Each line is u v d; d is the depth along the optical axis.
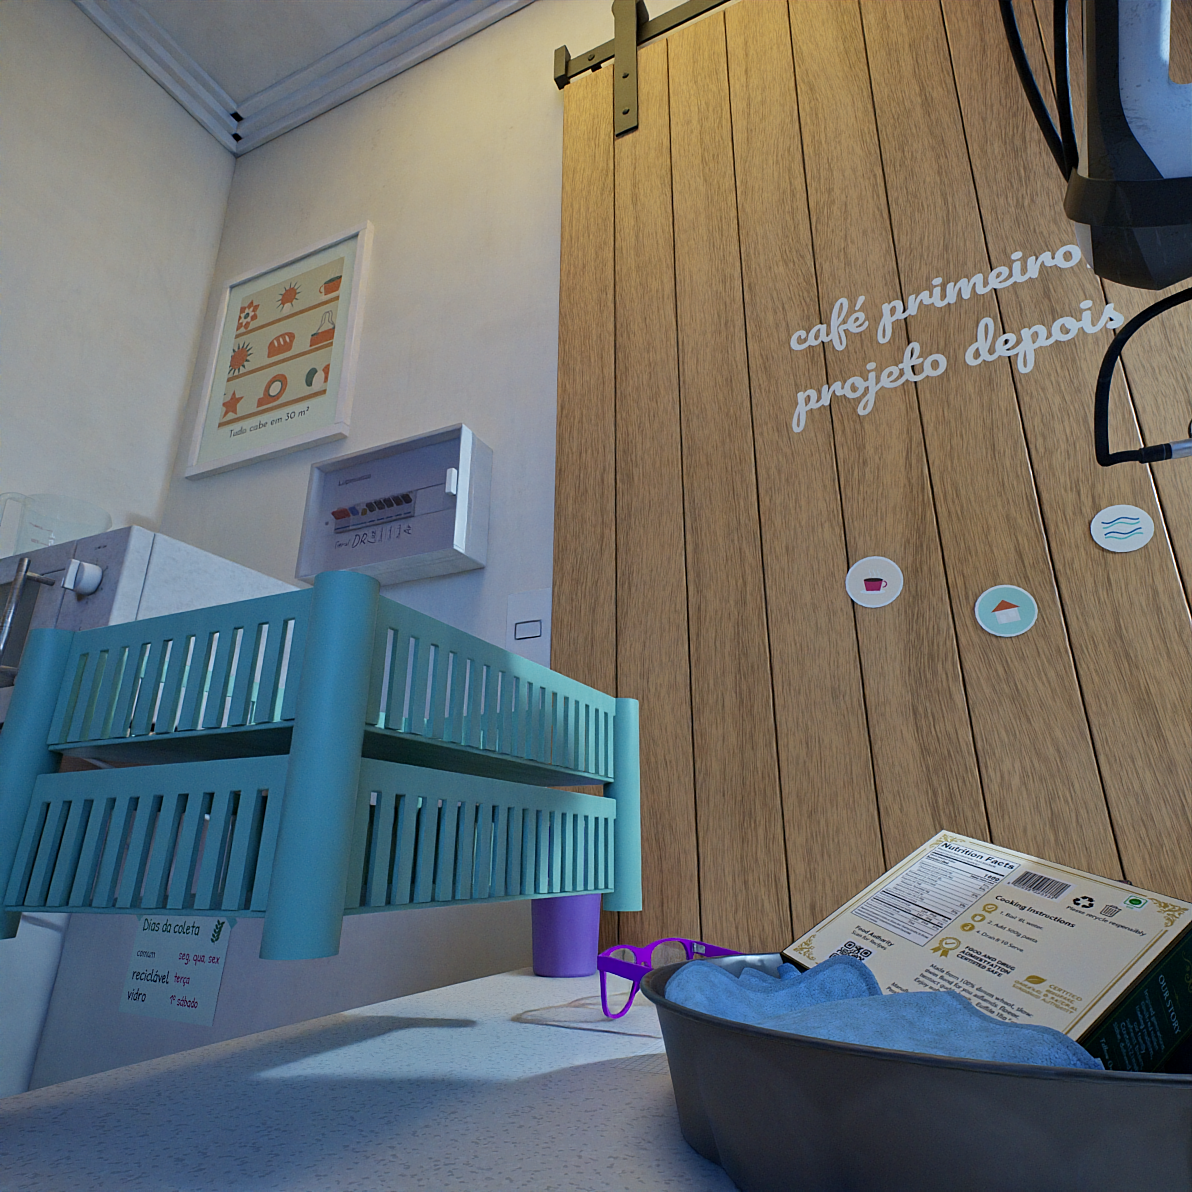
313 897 0.283
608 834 0.537
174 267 1.712
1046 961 0.327
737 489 0.950
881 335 0.929
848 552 0.864
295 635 0.340
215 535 1.497
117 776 0.362
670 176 1.166
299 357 1.541
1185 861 0.657
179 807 0.340
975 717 0.757
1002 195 0.918
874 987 0.335
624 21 1.316
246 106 1.856
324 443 1.439
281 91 1.819
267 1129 0.336
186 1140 0.325
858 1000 0.302
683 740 0.879
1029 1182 0.220
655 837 0.859
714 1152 0.295
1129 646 0.720
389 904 0.335
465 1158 0.302
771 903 0.785
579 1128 0.334
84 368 1.493
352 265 1.559
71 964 1.298
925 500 0.844
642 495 1.009
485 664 0.426
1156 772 0.683
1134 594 0.732
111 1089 0.400
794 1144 0.254
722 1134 0.281
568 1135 0.326
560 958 0.755
